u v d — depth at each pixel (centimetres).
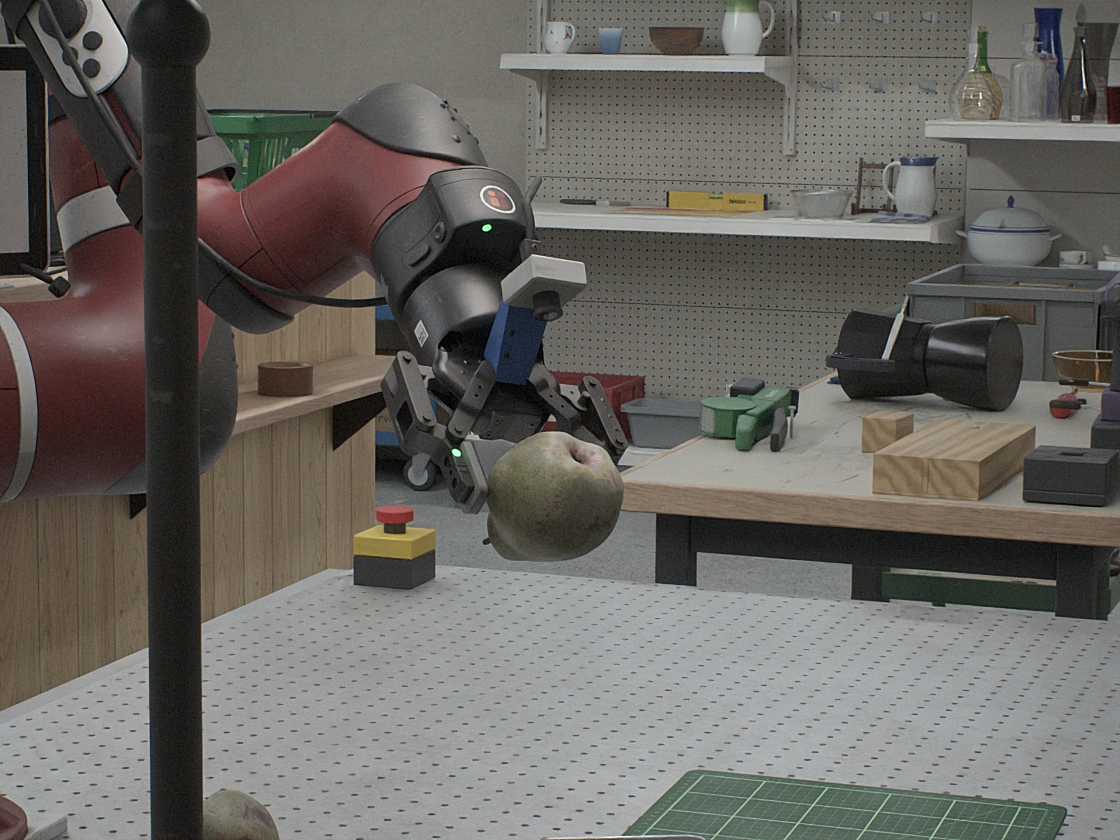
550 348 786.1
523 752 213.6
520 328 148.9
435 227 152.9
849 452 319.0
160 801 88.5
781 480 298.0
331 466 507.6
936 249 742.1
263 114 521.5
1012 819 195.6
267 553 483.2
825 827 193.1
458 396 148.3
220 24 815.1
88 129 167.1
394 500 741.1
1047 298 396.2
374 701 229.6
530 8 774.1
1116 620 595.4
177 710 87.9
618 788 203.6
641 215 724.2
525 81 783.2
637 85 765.9
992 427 310.1
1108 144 721.8
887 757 213.2
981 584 401.6
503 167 789.2
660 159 766.5
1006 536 282.1
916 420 346.9
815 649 251.1
